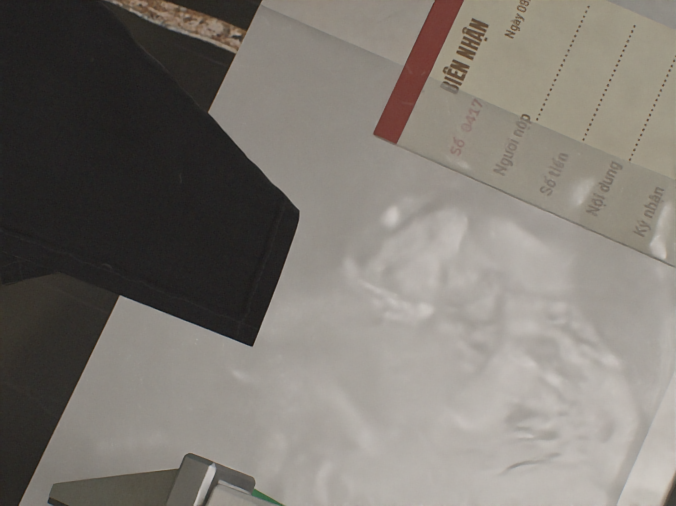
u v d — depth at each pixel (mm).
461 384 729
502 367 730
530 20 749
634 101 742
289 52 752
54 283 738
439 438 726
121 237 738
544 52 746
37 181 742
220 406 730
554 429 725
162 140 734
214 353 733
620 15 748
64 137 744
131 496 497
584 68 745
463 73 746
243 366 732
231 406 730
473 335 732
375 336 733
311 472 725
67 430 730
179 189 735
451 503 722
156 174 737
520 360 730
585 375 728
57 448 729
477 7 750
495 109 743
